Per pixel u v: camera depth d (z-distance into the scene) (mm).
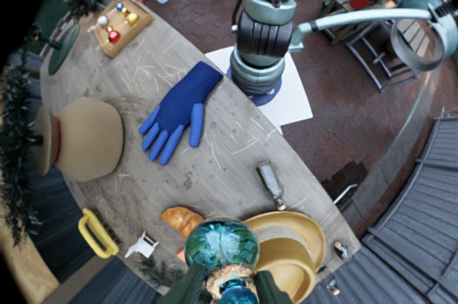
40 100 317
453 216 467
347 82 1118
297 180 312
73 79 246
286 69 464
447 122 933
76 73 245
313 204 320
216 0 966
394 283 600
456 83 1171
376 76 1118
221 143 297
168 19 968
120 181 295
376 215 1291
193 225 265
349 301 777
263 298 70
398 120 1182
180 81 265
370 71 1081
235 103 289
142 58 264
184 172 300
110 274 357
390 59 1095
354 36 1059
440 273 302
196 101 268
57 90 241
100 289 266
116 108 275
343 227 333
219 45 1042
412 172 1269
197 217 281
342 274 1080
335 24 210
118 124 255
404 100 1160
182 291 59
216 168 302
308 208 320
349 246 343
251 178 307
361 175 1223
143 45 259
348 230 336
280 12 122
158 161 295
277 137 300
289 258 224
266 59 250
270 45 166
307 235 327
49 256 155
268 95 429
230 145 298
